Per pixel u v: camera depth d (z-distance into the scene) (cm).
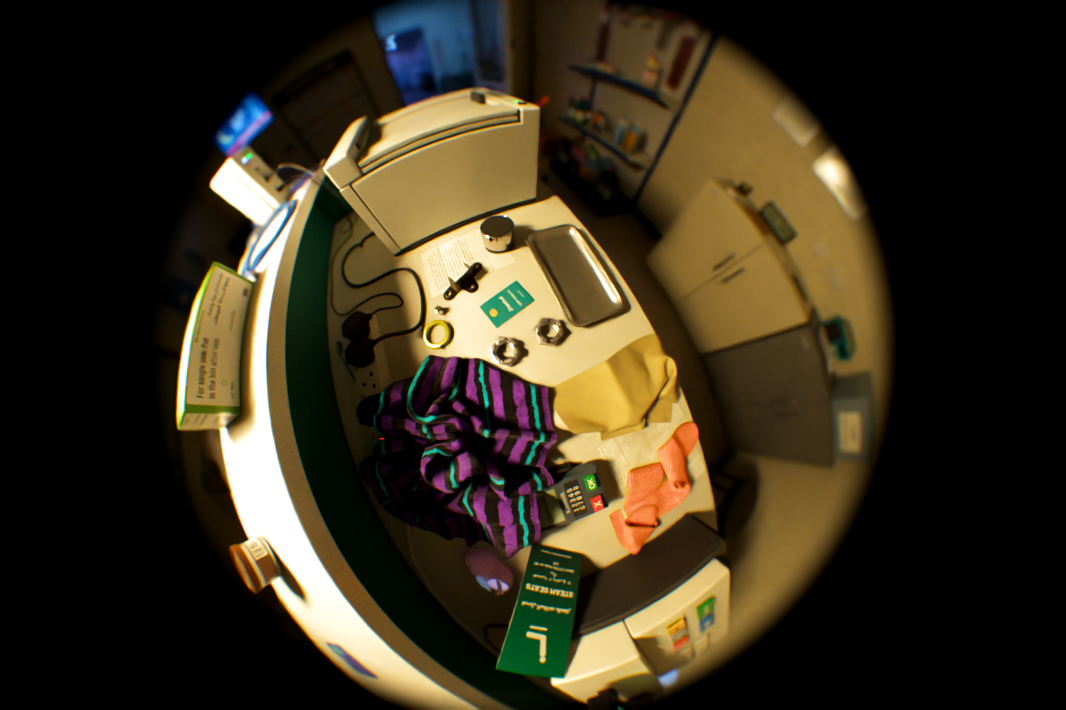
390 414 24.8
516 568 23.0
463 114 17.6
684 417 28.4
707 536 16.1
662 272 122.0
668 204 110.9
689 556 15.0
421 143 18.0
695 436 27.1
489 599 20.8
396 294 34.3
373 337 29.8
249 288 13.6
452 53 130.8
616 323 32.7
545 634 10.6
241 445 9.0
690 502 24.5
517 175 30.6
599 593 16.9
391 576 17.5
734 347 84.8
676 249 100.2
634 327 32.5
